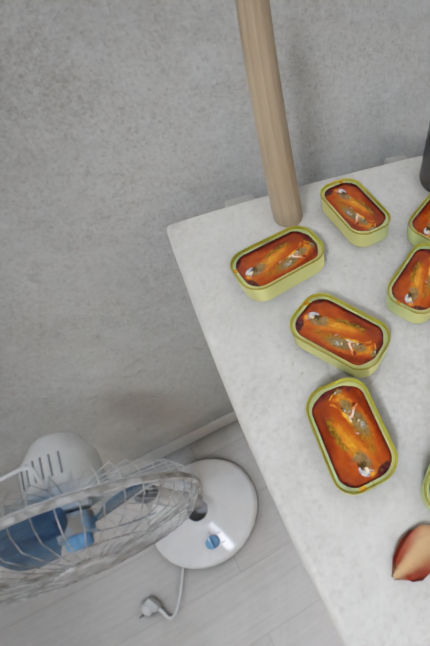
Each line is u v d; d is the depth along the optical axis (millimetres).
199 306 377
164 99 377
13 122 295
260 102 313
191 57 359
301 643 929
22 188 347
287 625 944
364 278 436
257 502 1075
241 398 339
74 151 357
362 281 434
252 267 388
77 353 582
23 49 256
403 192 527
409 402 371
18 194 348
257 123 333
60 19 259
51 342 529
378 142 617
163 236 518
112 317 573
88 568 432
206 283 391
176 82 370
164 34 326
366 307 417
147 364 720
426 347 406
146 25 310
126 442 905
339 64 465
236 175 512
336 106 515
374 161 648
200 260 404
